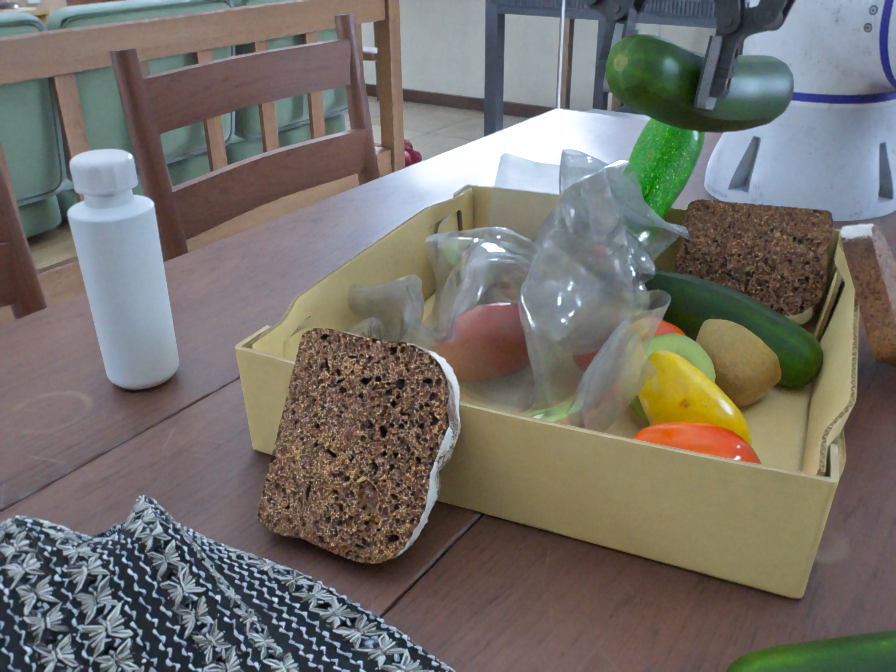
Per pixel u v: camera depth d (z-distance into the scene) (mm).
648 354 489
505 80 4545
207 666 315
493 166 1013
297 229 822
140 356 534
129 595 336
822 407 472
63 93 1838
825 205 822
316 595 366
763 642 359
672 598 382
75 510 441
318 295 533
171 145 2199
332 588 376
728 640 360
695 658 351
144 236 507
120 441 499
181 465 476
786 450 479
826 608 375
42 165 1916
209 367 577
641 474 380
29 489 458
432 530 425
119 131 2046
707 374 488
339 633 345
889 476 461
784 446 482
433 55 4744
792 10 784
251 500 447
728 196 876
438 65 4750
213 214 1001
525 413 516
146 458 482
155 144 907
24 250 810
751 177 850
